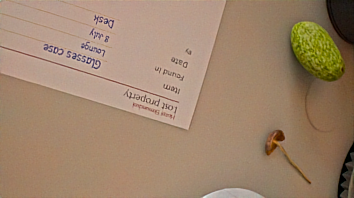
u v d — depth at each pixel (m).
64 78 0.286
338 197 0.355
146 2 0.291
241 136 0.323
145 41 0.294
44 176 0.293
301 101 0.332
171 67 0.301
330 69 0.285
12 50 0.275
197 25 0.301
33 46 0.278
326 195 0.353
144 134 0.305
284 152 0.329
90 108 0.293
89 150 0.297
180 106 0.307
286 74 0.325
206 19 0.302
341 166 0.352
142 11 0.291
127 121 0.300
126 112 0.299
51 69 0.283
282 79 0.324
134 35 0.292
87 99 0.292
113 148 0.301
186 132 0.312
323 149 0.344
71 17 0.281
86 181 0.300
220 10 0.303
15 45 0.275
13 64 0.276
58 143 0.292
